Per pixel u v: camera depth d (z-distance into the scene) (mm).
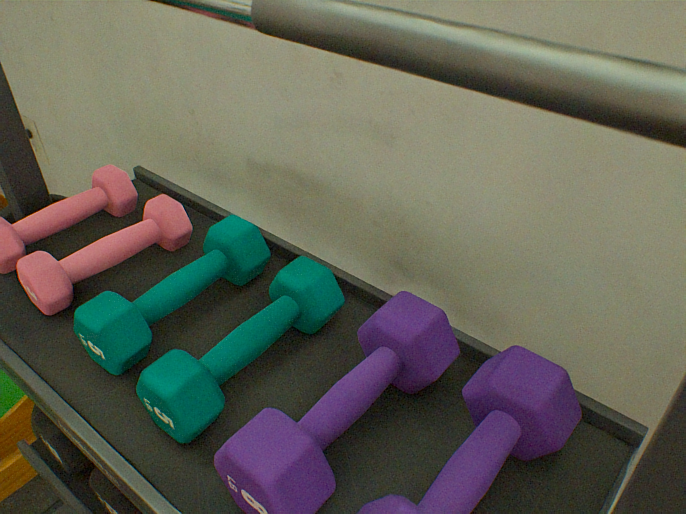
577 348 641
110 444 481
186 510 435
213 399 462
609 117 215
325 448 437
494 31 239
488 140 586
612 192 529
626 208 528
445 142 621
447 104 597
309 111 733
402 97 629
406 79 614
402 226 725
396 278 780
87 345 532
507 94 238
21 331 585
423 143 641
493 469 408
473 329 732
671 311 548
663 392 597
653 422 623
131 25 894
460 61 242
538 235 602
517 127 558
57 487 792
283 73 730
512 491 444
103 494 714
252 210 926
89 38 994
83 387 528
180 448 477
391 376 481
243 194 920
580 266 588
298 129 762
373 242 775
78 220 702
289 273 551
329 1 281
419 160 656
